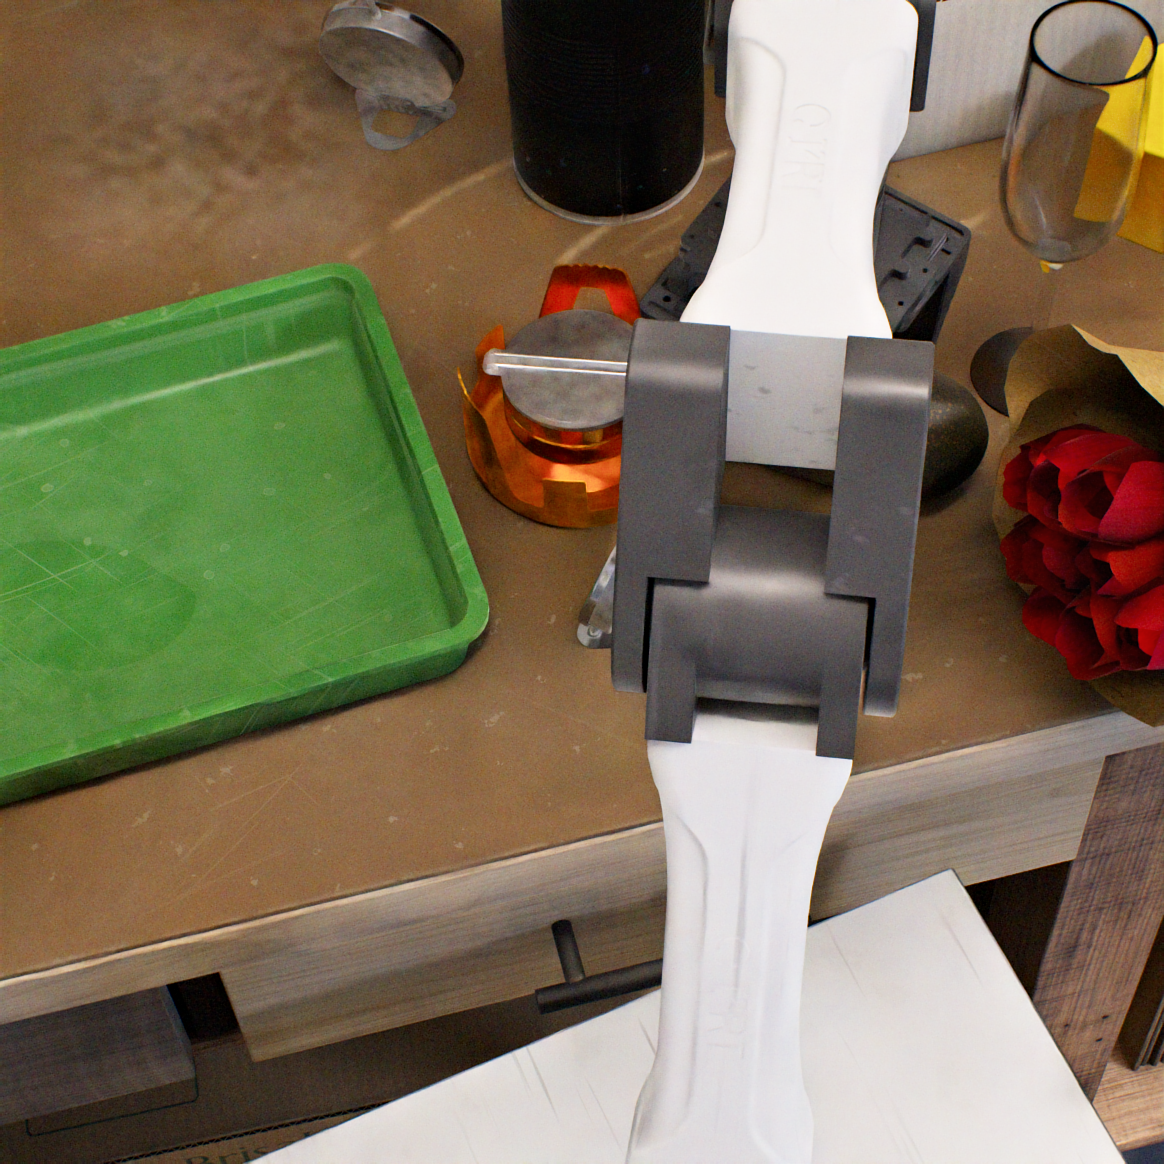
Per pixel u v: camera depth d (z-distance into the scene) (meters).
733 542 0.729
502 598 1.084
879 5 0.818
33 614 1.083
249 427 1.140
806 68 0.795
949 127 1.218
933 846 1.149
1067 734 1.044
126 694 1.057
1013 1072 1.023
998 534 1.062
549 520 1.096
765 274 0.725
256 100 1.271
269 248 1.210
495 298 1.186
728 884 0.767
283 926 1.007
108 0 1.319
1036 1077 1.021
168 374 1.150
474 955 1.120
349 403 1.146
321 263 1.203
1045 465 0.976
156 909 1.000
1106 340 1.158
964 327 1.165
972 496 1.107
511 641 1.070
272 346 1.158
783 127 0.774
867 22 0.812
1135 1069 1.656
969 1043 1.031
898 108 0.828
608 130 1.155
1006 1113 1.013
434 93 1.233
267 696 1.005
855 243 0.738
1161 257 1.187
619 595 0.723
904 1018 1.039
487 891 1.027
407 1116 1.021
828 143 0.768
